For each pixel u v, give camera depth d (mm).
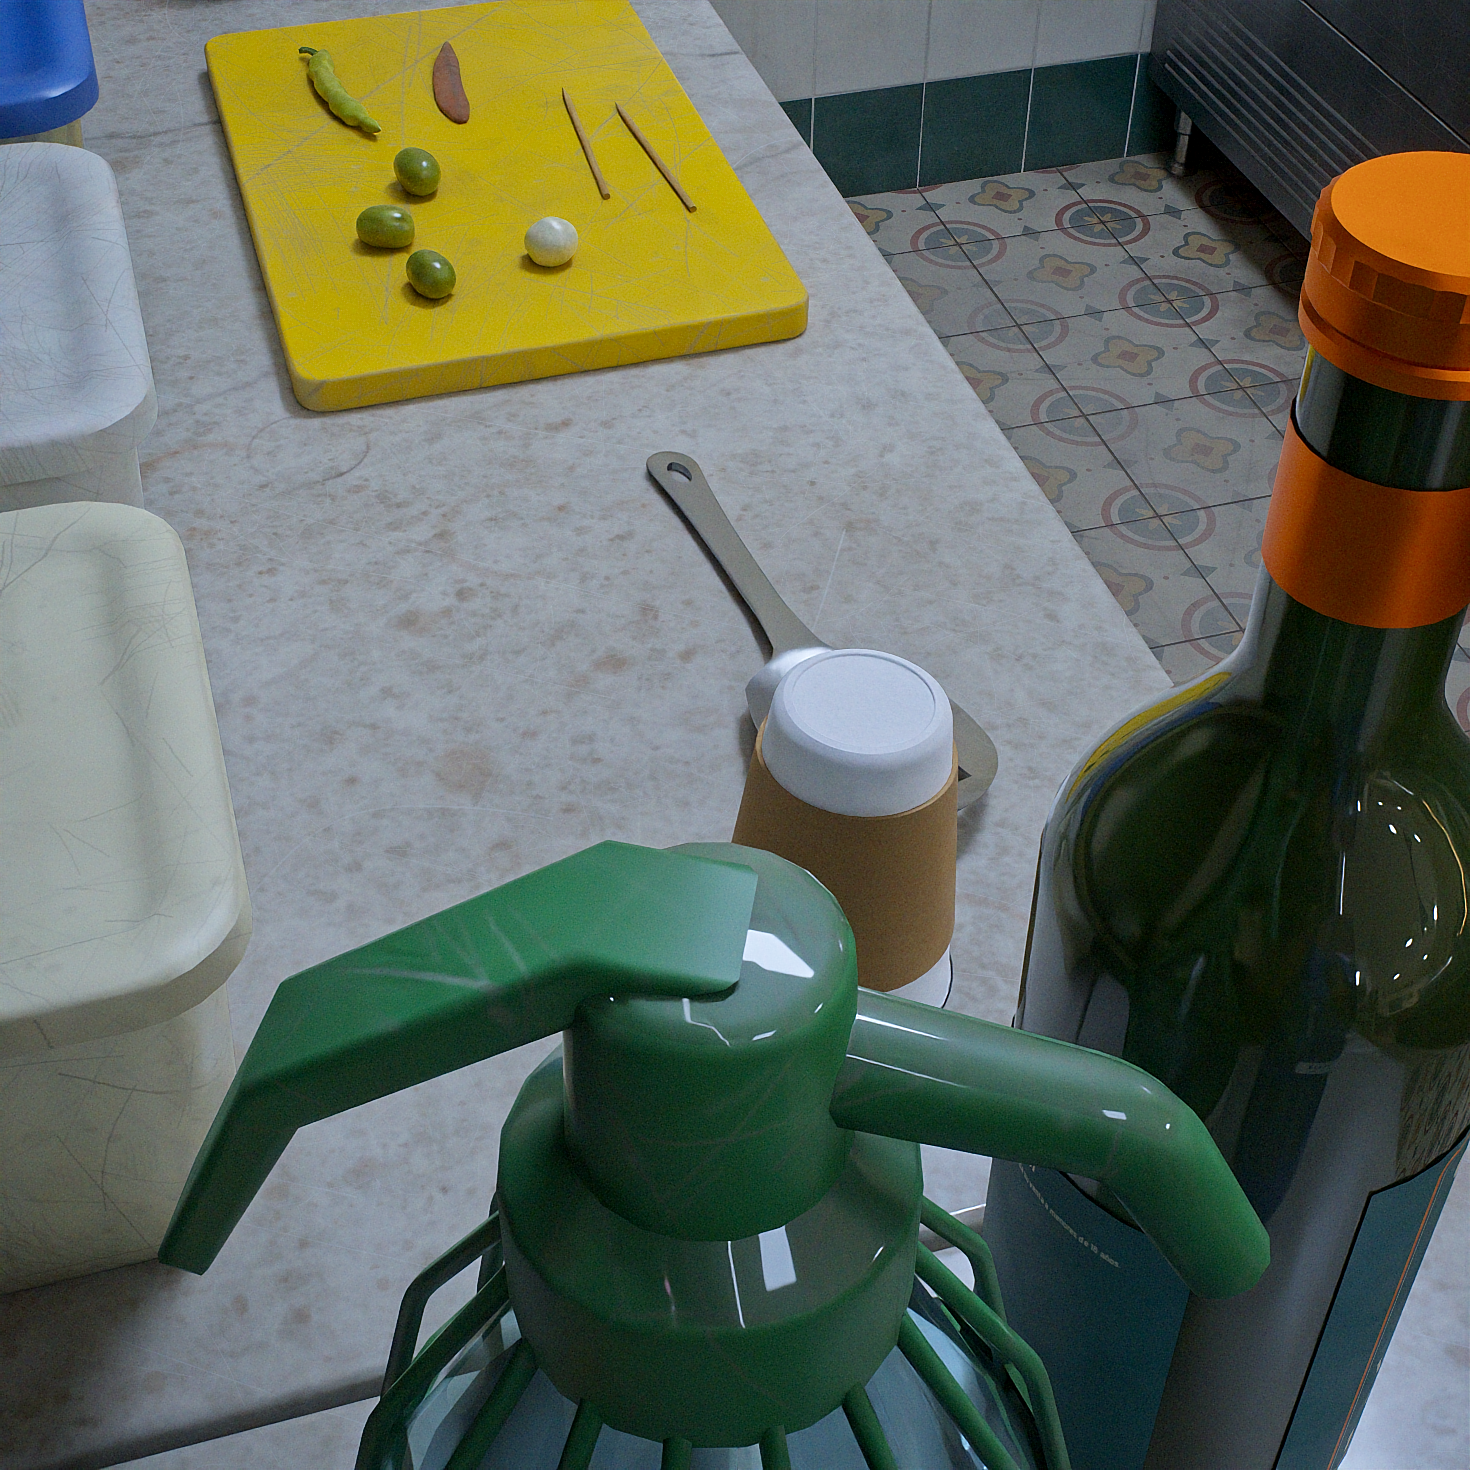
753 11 2618
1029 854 631
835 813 512
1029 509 754
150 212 902
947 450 780
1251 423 2459
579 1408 239
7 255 658
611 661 693
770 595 710
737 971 209
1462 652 2166
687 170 901
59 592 539
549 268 842
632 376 814
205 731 497
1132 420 2462
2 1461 489
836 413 797
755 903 217
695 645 699
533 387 808
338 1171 547
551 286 832
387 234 843
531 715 674
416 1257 528
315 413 794
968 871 625
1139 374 2532
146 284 860
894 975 544
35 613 533
